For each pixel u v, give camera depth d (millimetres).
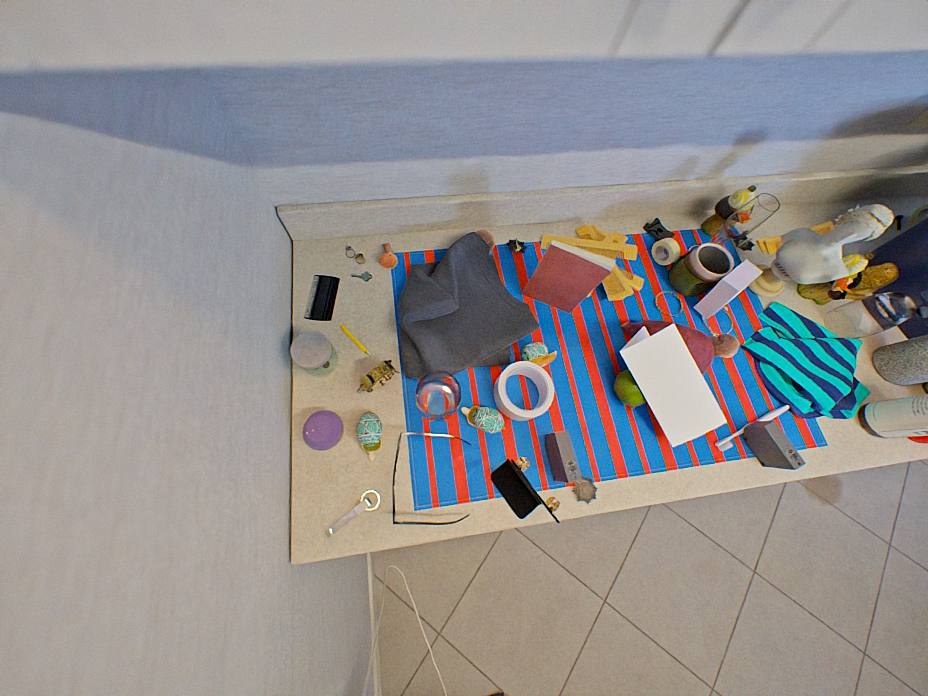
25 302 213
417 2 152
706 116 622
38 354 217
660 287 779
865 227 596
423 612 1307
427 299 685
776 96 603
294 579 585
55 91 247
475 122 571
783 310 767
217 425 406
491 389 676
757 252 830
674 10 168
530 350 661
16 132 218
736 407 697
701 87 567
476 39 168
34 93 232
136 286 304
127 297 293
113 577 253
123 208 298
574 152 657
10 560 192
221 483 401
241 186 540
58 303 233
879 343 769
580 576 1380
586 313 745
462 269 742
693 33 179
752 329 759
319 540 573
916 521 1536
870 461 679
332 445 600
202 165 433
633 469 644
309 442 589
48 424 219
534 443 647
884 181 846
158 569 295
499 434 649
